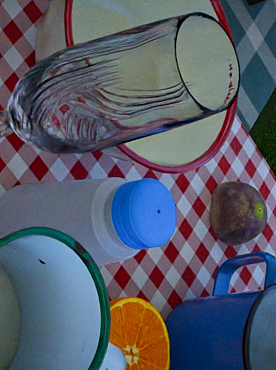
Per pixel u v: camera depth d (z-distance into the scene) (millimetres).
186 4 654
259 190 762
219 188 713
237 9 2078
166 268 664
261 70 2113
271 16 2180
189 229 689
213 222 705
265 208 717
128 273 634
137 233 491
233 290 717
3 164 567
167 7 659
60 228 516
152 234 495
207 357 610
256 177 762
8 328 489
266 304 661
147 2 658
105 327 448
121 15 662
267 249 759
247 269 735
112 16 657
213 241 708
